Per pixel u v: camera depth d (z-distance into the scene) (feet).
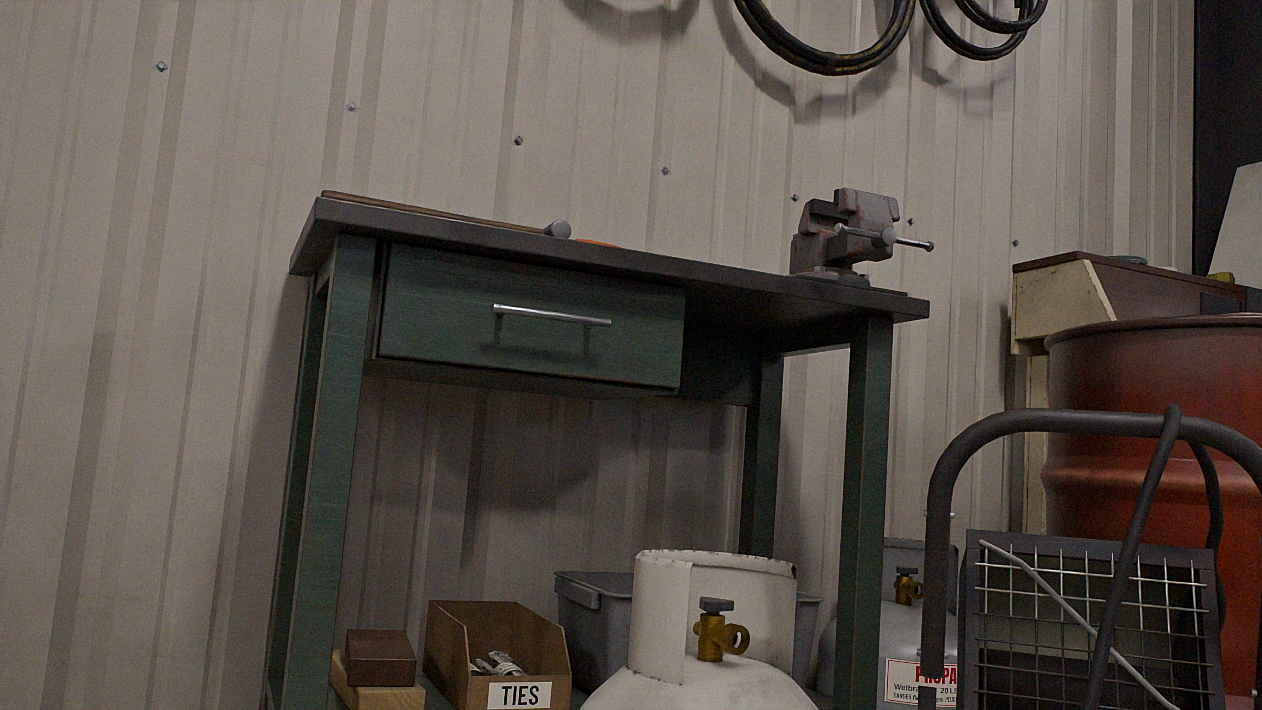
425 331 4.236
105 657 4.881
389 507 5.475
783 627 3.870
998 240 7.401
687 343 5.999
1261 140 8.055
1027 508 6.950
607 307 4.582
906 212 7.167
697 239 6.382
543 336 4.446
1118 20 8.204
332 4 5.572
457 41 5.846
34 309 4.878
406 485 5.521
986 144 7.447
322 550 3.998
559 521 5.859
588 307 4.544
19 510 4.785
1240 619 3.859
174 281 5.133
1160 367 4.137
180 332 5.125
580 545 5.908
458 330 4.293
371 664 4.311
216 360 5.183
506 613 5.444
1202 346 4.045
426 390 5.608
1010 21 6.884
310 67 5.496
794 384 6.645
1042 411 3.019
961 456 3.081
